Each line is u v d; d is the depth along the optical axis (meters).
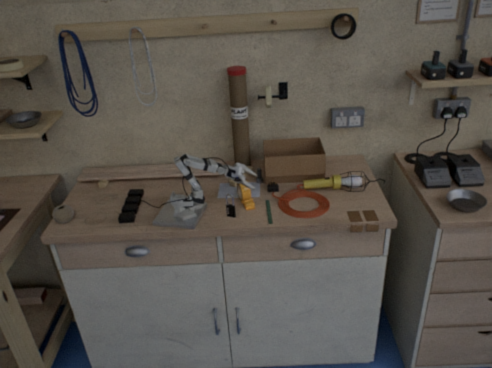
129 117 2.080
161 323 1.981
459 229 1.696
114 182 2.060
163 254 1.790
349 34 1.813
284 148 2.082
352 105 2.055
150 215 1.804
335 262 1.812
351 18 1.788
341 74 1.983
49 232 1.738
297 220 1.719
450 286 1.840
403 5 1.841
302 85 2.007
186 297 1.904
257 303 1.923
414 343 2.021
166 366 2.124
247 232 1.705
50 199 2.202
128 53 1.933
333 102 2.048
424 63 1.857
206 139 2.137
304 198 1.853
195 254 1.791
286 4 1.837
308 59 1.950
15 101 2.039
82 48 1.852
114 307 1.931
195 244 1.766
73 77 1.985
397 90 2.021
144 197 1.929
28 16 1.856
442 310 1.907
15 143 2.143
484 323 1.950
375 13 1.856
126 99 2.036
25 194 2.048
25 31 1.886
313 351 2.076
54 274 2.552
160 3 1.833
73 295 1.895
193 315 1.957
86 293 1.890
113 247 1.772
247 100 2.041
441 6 1.837
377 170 2.225
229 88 1.927
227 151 2.169
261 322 1.980
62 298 2.436
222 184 1.990
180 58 1.945
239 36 1.900
